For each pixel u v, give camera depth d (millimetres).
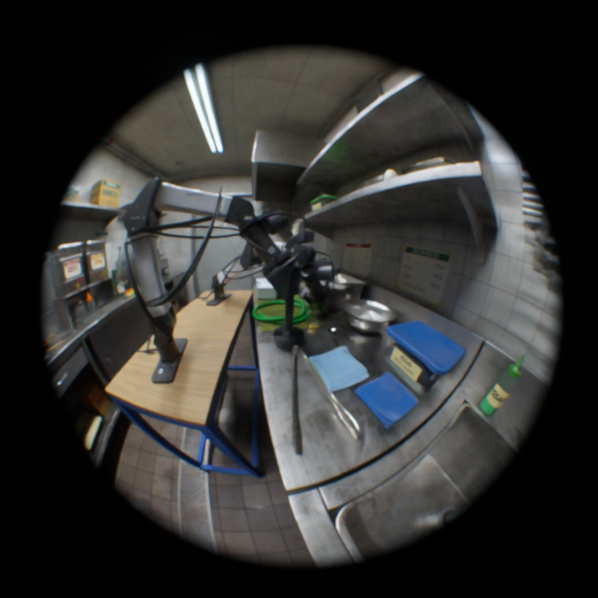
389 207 393
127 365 241
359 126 278
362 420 238
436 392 266
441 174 132
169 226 211
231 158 1344
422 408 235
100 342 382
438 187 168
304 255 495
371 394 287
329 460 166
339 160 559
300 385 330
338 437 208
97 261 448
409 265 526
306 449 187
